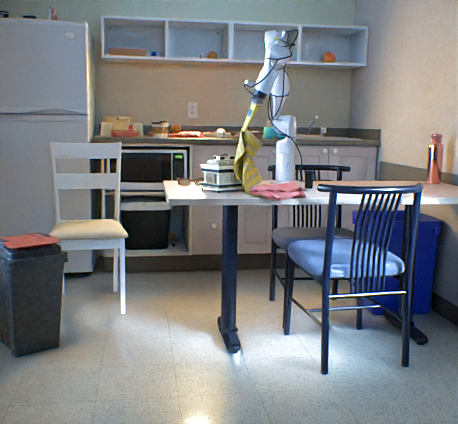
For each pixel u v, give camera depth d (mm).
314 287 3693
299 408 2130
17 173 3606
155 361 2523
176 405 2137
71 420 2019
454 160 3054
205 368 2460
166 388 2271
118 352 2613
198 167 3848
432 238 3130
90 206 3733
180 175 3858
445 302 3148
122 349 2648
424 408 2145
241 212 3940
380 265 2439
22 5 4093
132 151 3787
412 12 3511
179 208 4470
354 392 2264
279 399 2196
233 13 4324
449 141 3102
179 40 4284
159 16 4246
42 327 2587
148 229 3967
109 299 3378
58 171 3645
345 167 3295
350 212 4061
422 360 2581
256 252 4000
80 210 3715
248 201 2364
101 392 2229
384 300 3162
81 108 3622
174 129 4237
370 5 4147
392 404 2172
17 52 3497
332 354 2631
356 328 2954
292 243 2756
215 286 3678
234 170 2545
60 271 2586
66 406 2116
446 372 2460
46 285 2557
